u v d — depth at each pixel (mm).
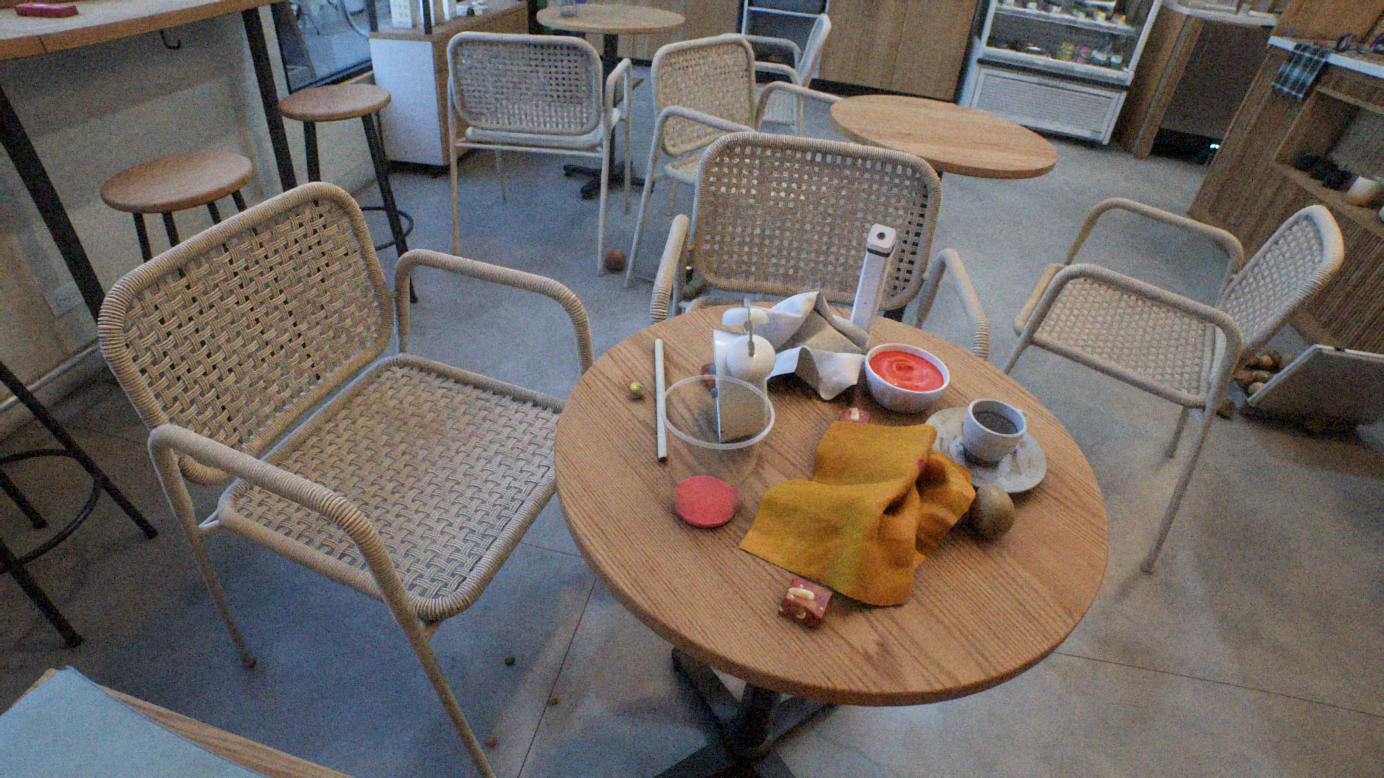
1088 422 2064
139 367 880
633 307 2397
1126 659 1416
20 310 1706
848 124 1727
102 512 1552
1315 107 2794
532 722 1260
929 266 2798
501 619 1429
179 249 916
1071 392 2182
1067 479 751
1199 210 3521
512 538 1023
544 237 2771
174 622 1347
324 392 1197
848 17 4467
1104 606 1526
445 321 2269
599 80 2179
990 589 628
